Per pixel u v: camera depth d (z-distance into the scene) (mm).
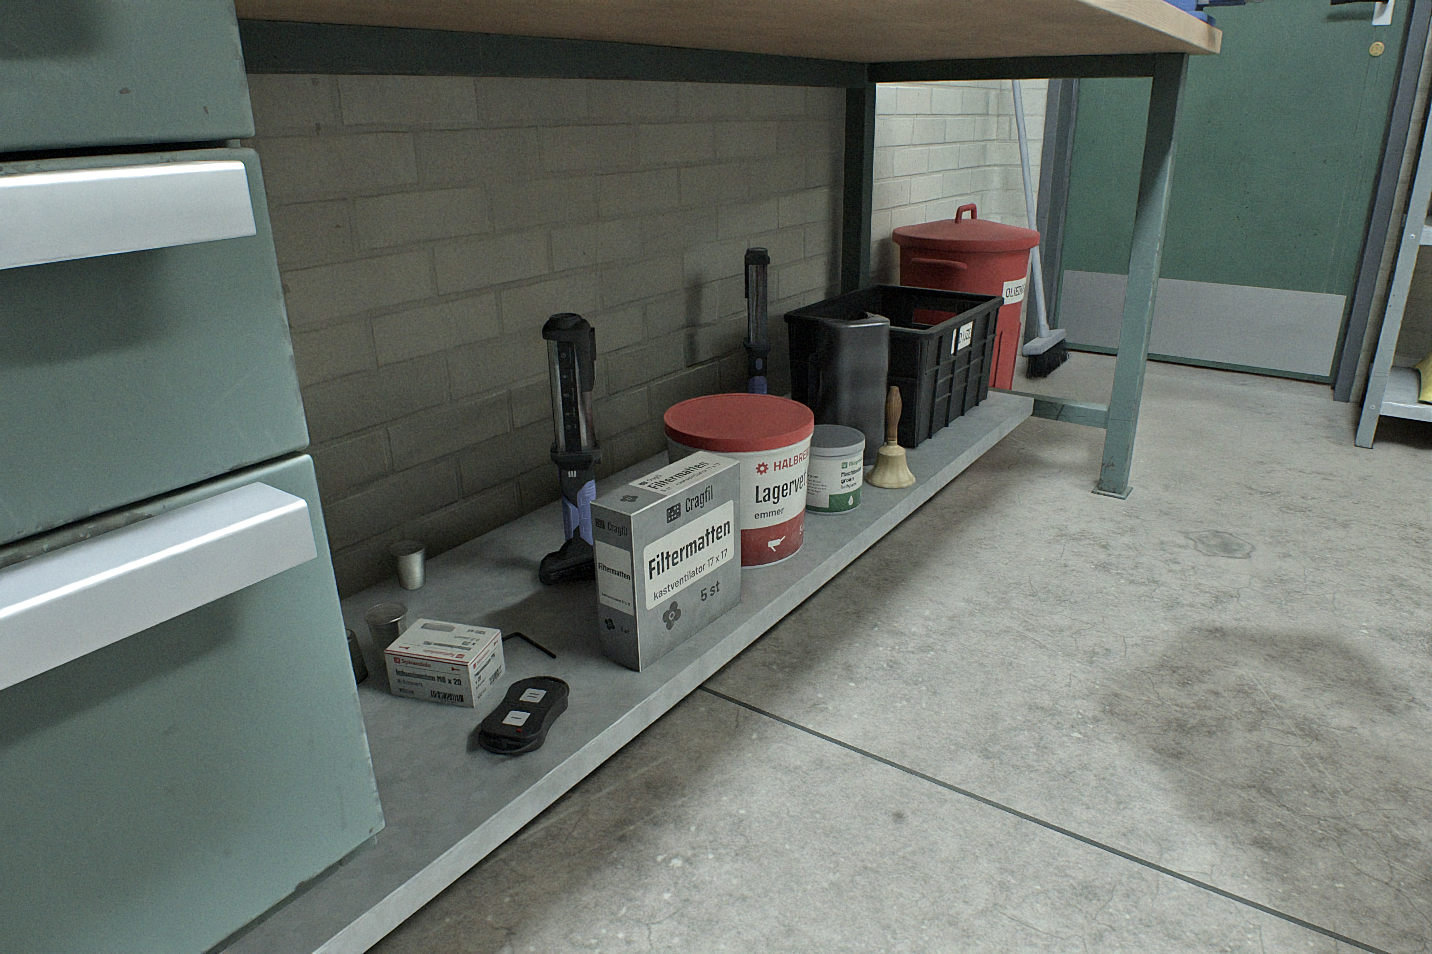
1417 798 1036
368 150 1108
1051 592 1521
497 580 1203
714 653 1049
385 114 1116
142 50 287
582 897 936
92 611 278
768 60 1633
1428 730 1152
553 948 877
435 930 897
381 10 871
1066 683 1277
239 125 318
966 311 1706
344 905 700
